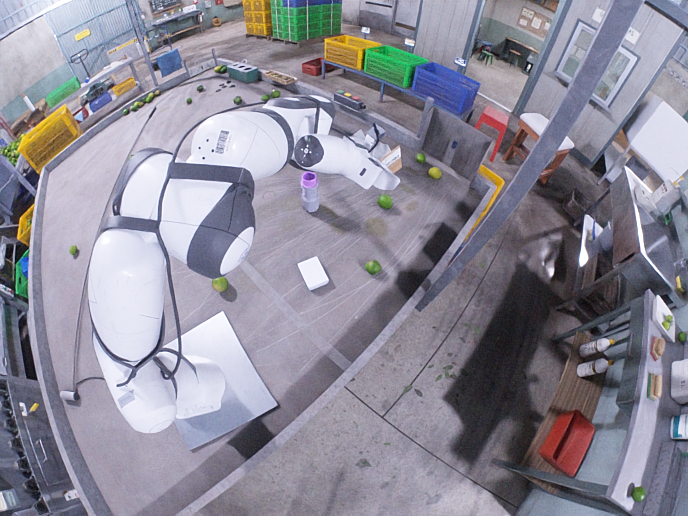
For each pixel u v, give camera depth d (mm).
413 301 717
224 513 796
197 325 712
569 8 1433
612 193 1339
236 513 808
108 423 487
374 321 754
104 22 3412
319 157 504
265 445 497
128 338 232
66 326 627
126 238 212
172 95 1548
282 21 3689
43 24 2108
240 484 913
